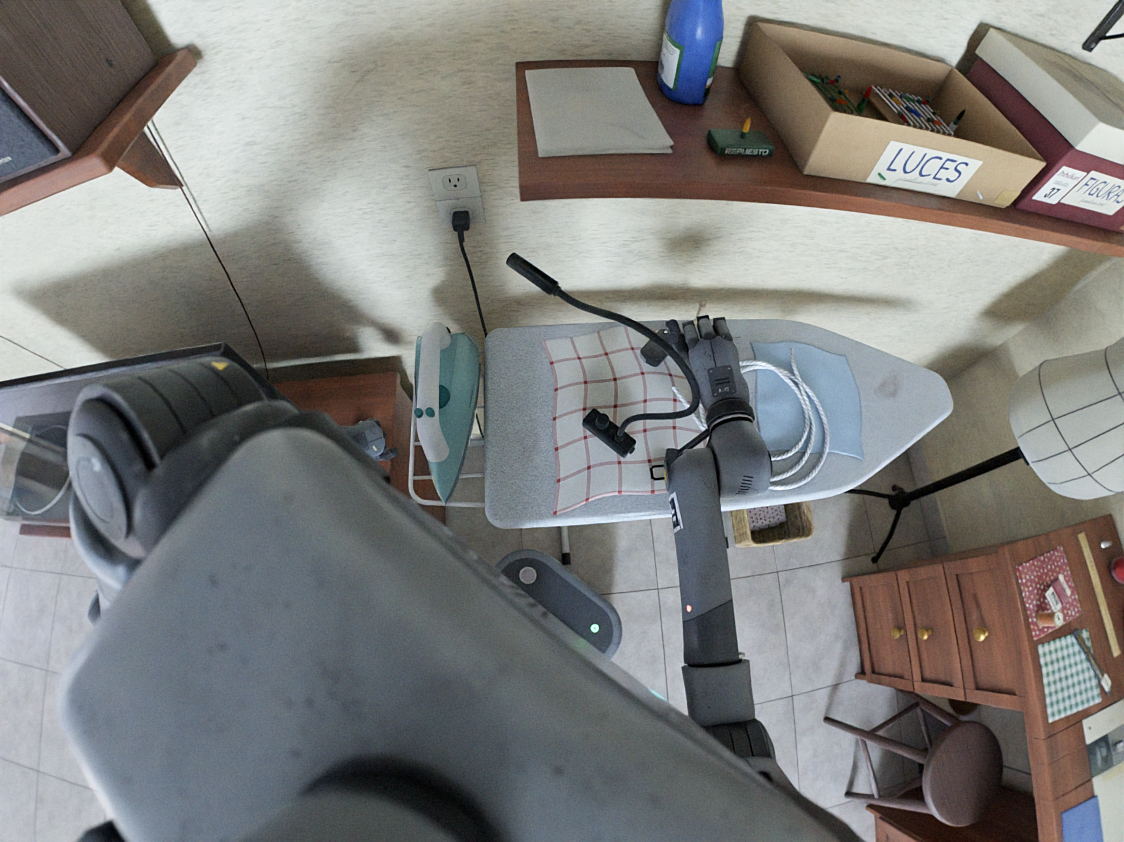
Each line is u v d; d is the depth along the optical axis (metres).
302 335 0.919
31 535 0.832
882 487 1.537
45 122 0.225
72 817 0.997
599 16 0.391
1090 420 0.584
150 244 0.599
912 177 0.338
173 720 0.098
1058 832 0.467
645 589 1.428
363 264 0.743
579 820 0.092
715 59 0.345
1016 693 0.642
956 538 1.305
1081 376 0.601
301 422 0.186
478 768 0.098
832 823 0.131
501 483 0.696
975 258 0.738
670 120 0.381
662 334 0.777
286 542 0.121
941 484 1.105
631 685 0.175
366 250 0.712
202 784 0.091
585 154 0.355
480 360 1.089
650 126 0.368
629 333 0.798
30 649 1.248
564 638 0.162
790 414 0.734
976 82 0.361
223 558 0.119
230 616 0.112
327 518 0.128
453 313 0.906
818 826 0.106
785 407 0.739
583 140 0.356
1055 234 0.350
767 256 0.777
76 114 0.250
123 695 0.099
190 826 0.085
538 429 0.730
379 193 0.604
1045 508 0.939
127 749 0.093
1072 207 0.341
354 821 0.066
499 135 0.536
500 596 0.147
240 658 0.107
